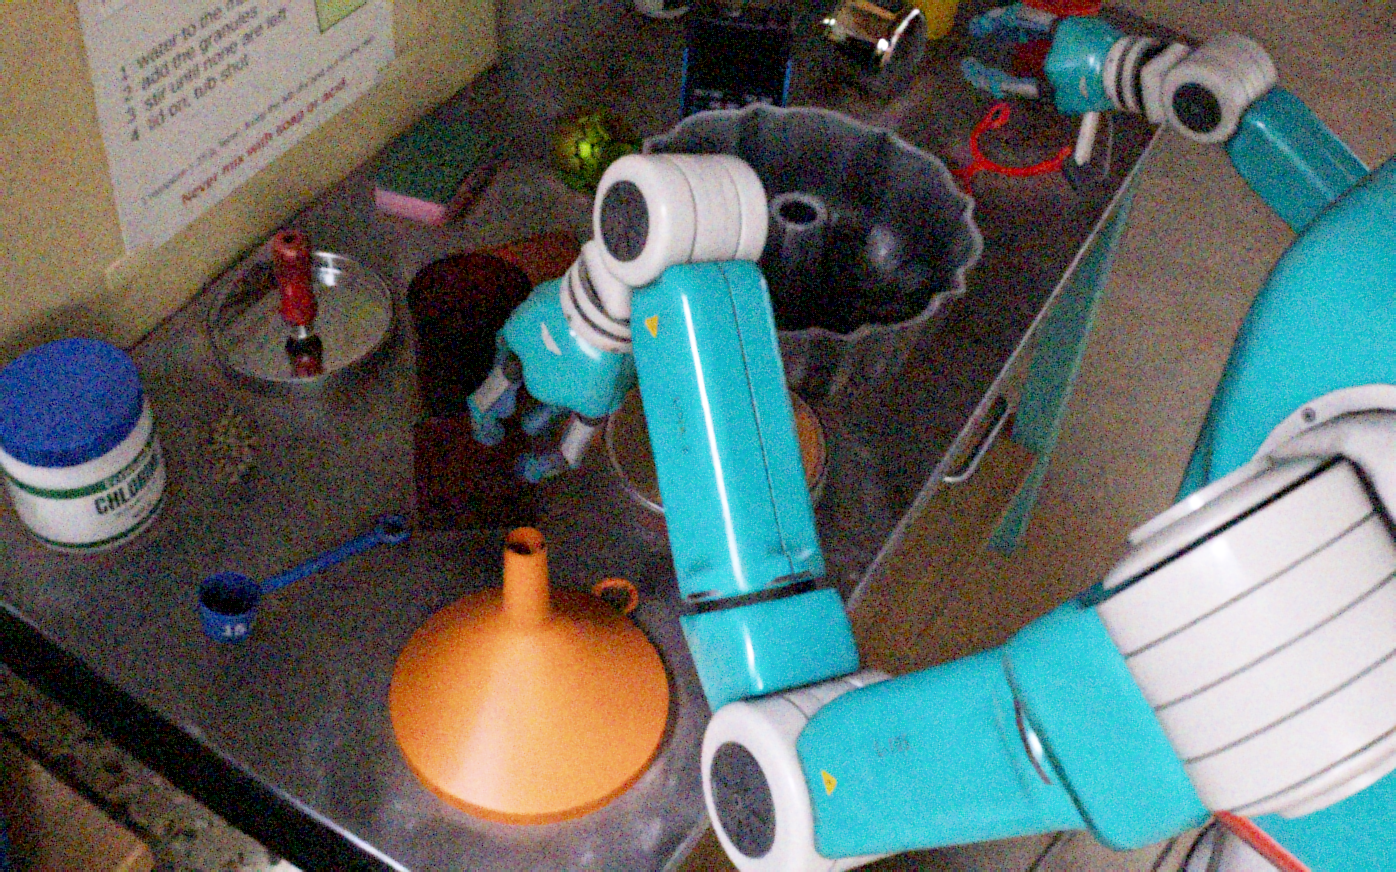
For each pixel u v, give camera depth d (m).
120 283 1.065
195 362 1.102
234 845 0.822
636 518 0.941
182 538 0.991
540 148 1.309
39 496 0.931
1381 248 0.532
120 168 1.017
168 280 1.120
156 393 1.078
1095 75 1.188
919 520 1.834
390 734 0.905
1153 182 2.693
